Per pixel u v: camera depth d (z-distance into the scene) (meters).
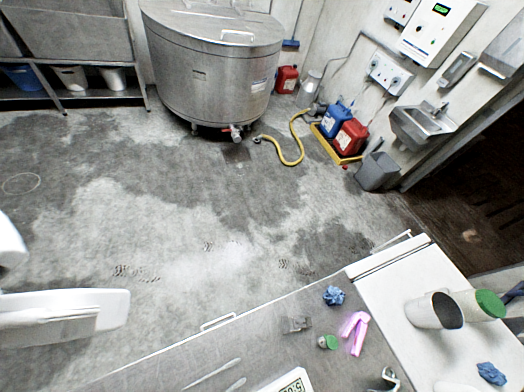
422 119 1.876
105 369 1.131
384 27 2.113
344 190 2.320
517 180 3.236
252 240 1.745
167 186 1.882
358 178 2.417
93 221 1.571
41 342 0.143
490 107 1.672
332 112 2.541
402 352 0.708
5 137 1.835
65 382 1.074
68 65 2.088
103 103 2.342
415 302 0.757
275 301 0.673
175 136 2.271
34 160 1.763
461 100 1.689
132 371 0.513
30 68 1.877
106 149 1.982
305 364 0.593
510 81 1.438
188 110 1.949
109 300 0.186
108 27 1.718
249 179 2.129
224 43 1.495
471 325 0.814
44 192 1.623
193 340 0.572
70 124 2.069
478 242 2.275
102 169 1.847
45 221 1.502
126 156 1.982
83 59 1.832
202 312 1.375
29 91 1.978
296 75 3.119
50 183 1.675
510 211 2.727
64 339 0.150
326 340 0.576
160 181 1.898
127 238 1.550
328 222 2.017
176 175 1.973
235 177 2.107
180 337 1.276
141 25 2.238
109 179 1.804
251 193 2.030
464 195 2.737
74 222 1.539
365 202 2.278
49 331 0.146
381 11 2.108
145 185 1.842
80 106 2.241
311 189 2.226
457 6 1.480
